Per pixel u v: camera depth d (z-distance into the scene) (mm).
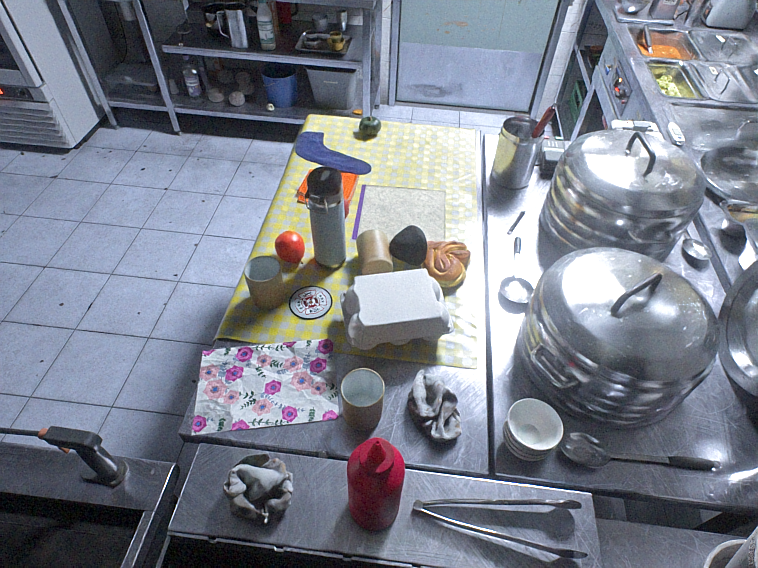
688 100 1823
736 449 949
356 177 1451
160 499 885
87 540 838
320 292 1168
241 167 2991
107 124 3250
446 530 715
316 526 713
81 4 2928
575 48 3027
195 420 950
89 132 3118
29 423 1887
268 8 2670
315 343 1072
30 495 883
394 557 690
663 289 941
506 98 3451
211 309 2272
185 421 950
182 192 2818
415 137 1621
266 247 1257
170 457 1817
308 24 3045
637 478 905
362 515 666
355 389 966
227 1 3136
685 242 1321
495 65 3290
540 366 919
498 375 1039
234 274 2419
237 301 1141
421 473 768
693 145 1631
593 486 894
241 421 951
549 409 899
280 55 2758
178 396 1979
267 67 3035
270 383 1007
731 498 888
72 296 2297
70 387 1991
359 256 1186
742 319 1085
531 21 3067
